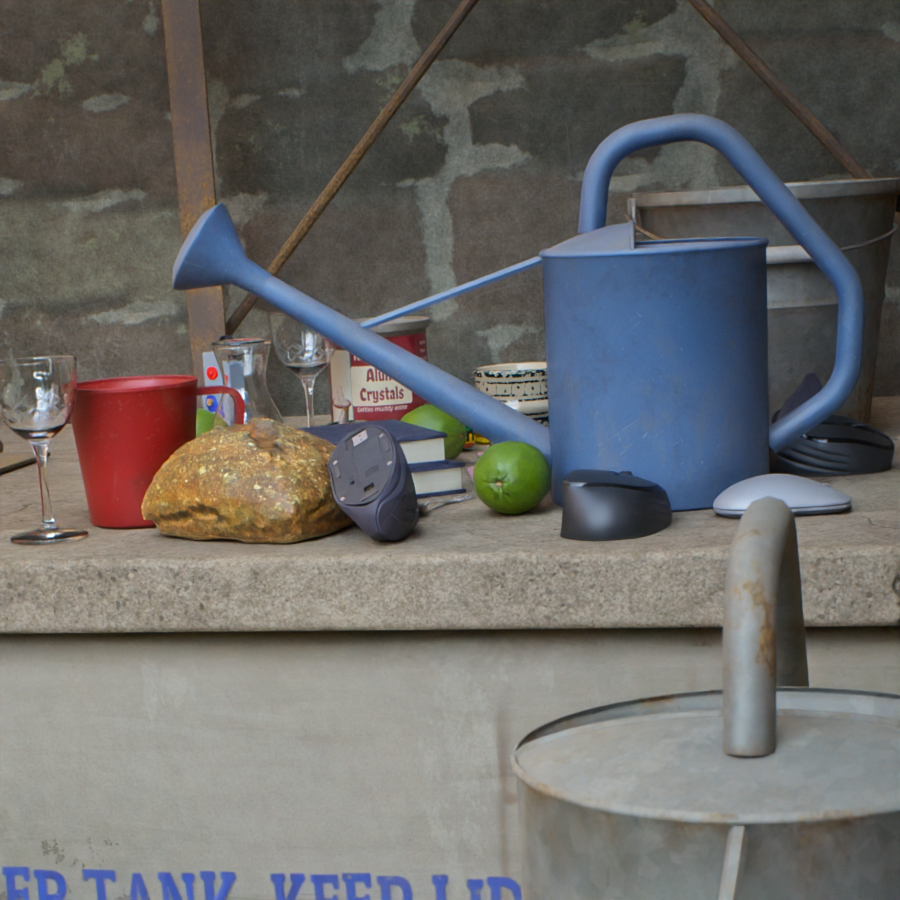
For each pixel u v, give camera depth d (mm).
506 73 2599
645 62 2552
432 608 1667
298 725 1741
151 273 2758
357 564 1671
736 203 2053
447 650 1706
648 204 2123
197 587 1706
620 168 2601
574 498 1679
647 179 2597
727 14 2519
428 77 2625
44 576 1733
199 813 1782
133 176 2729
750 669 887
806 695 1059
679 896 879
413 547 1692
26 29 2709
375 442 1735
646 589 1625
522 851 962
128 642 1774
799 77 2513
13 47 2719
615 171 2605
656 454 1773
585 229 1809
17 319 2822
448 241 2673
